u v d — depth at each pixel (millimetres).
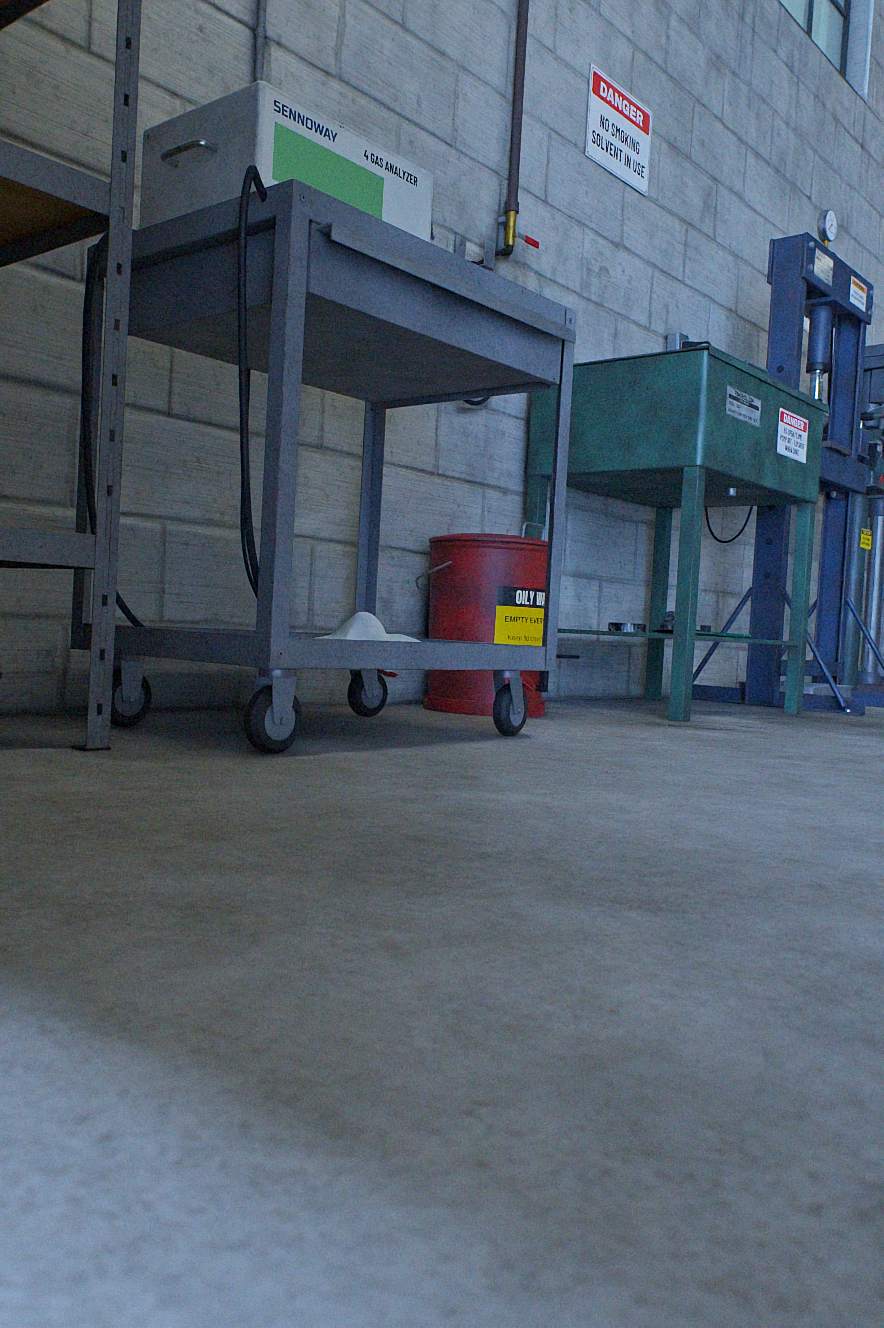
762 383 2834
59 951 626
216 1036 513
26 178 1388
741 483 2857
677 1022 565
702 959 679
